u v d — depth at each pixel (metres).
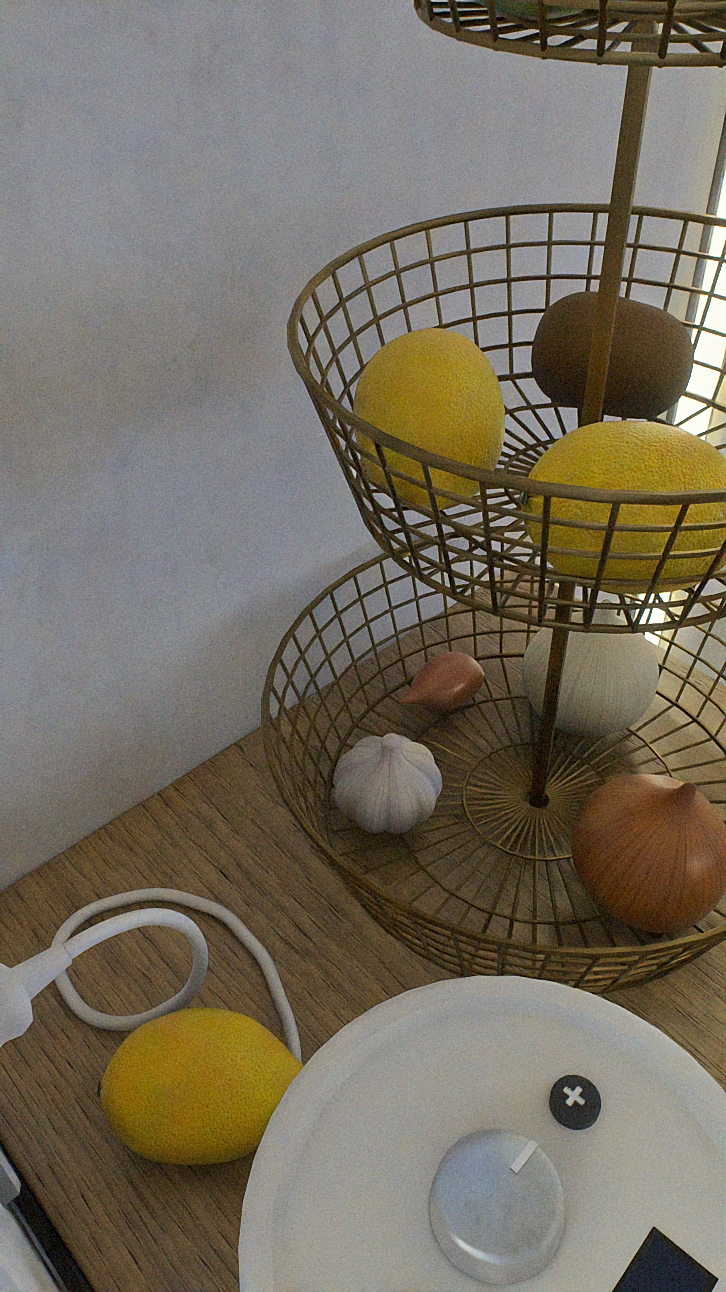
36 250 0.373
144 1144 0.395
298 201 0.441
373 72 0.434
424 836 0.543
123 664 0.505
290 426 0.503
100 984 0.484
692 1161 0.257
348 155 0.446
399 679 0.631
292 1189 0.254
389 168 0.465
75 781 0.523
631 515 0.322
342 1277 0.240
